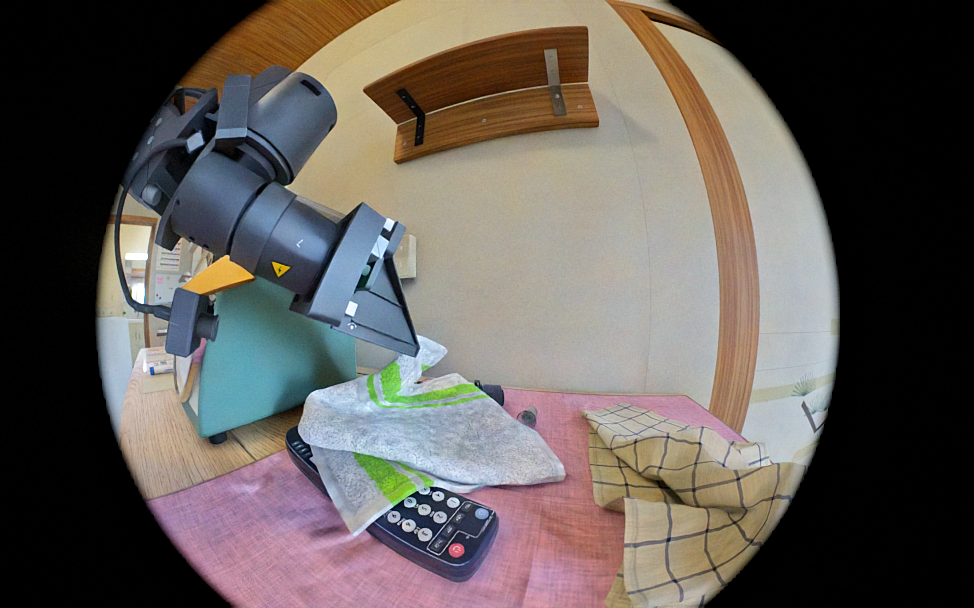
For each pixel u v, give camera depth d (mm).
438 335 461
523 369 403
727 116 231
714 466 85
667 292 313
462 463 155
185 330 73
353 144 549
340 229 134
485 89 368
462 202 435
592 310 360
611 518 107
